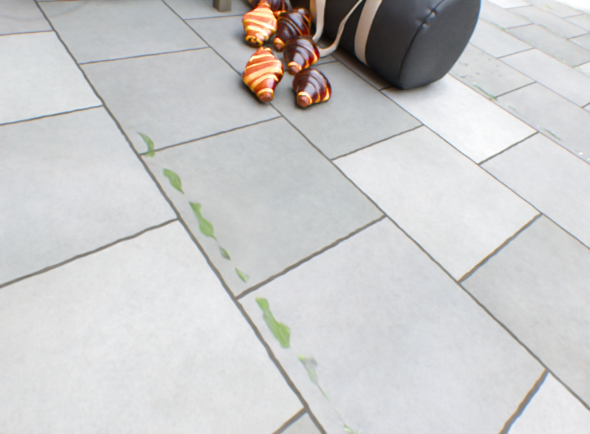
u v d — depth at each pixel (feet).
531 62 4.029
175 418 1.166
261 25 2.921
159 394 1.202
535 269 1.921
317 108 2.550
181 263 1.538
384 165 2.264
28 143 1.816
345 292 1.600
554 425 1.390
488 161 2.526
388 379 1.383
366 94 2.820
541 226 2.168
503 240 2.022
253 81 2.424
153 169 1.863
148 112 2.159
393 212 1.999
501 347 1.570
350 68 3.063
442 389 1.398
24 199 1.596
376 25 2.703
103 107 2.110
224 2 3.266
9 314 1.275
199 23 3.072
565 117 3.249
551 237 2.119
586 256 2.068
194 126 2.156
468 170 2.406
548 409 1.427
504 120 2.981
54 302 1.331
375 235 1.860
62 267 1.425
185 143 2.042
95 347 1.258
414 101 2.896
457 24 2.624
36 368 1.183
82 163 1.798
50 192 1.647
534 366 1.540
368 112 2.648
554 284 1.876
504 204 2.239
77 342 1.258
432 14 2.446
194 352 1.311
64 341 1.252
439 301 1.666
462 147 2.581
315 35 3.144
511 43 4.332
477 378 1.455
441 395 1.382
